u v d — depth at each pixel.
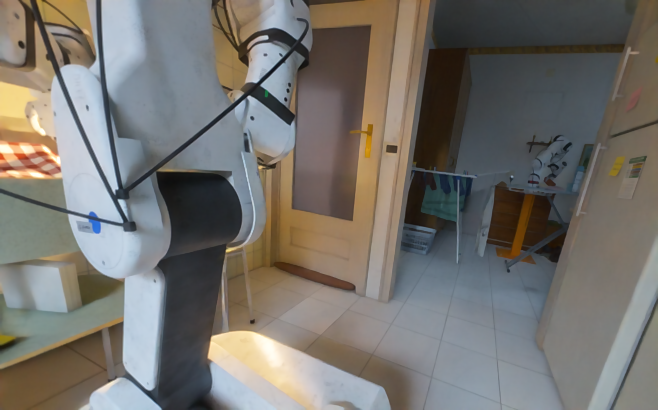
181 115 0.378
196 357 0.545
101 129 0.300
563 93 3.572
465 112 3.964
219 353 0.615
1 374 0.967
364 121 1.714
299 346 1.304
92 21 0.349
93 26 0.350
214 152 0.427
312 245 2.072
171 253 0.390
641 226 0.836
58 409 0.873
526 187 2.617
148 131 0.343
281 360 0.701
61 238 0.532
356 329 1.494
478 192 4.196
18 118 0.912
